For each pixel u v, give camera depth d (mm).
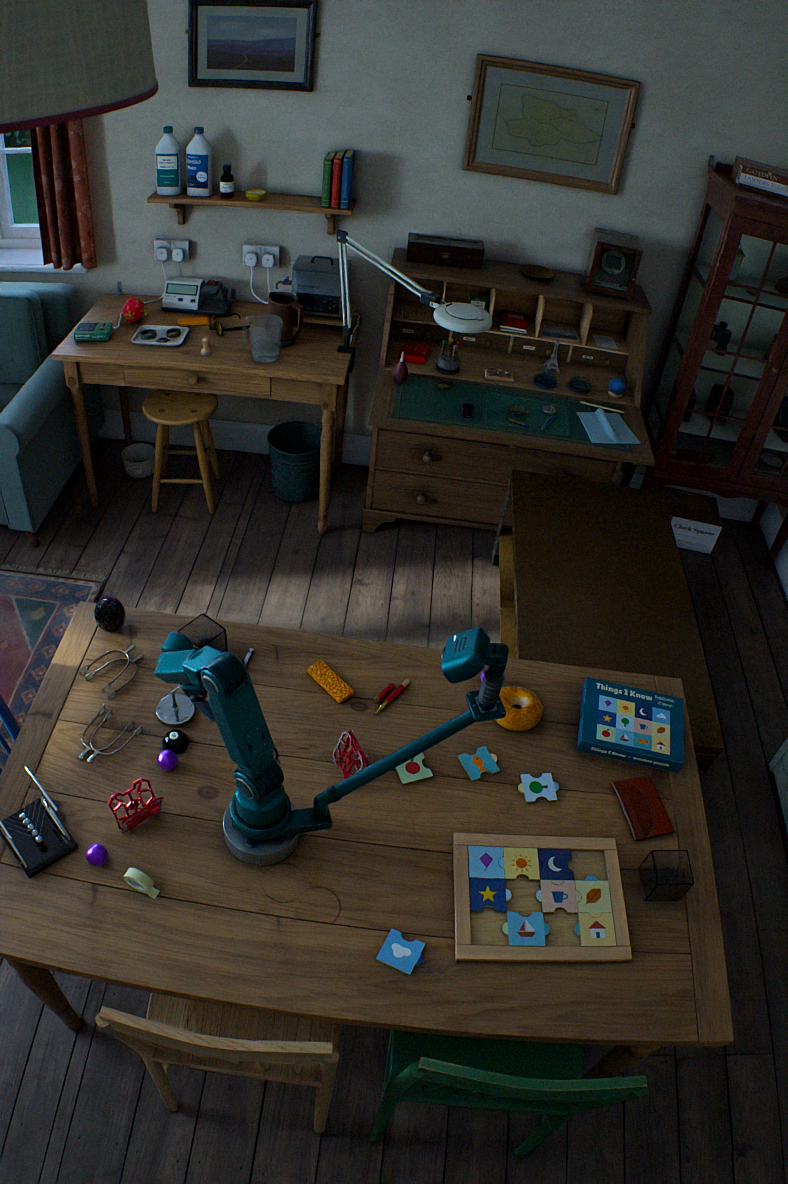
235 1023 1546
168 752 1621
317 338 2998
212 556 3213
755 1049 1950
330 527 3394
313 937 1411
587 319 2933
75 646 1852
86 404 3355
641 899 1503
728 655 3047
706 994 1360
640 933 1450
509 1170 1718
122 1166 1649
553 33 2356
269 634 1931
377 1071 1893
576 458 3035
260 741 1345
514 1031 1305
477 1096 1470
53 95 696
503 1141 1773
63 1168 1622
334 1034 1548
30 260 3183
